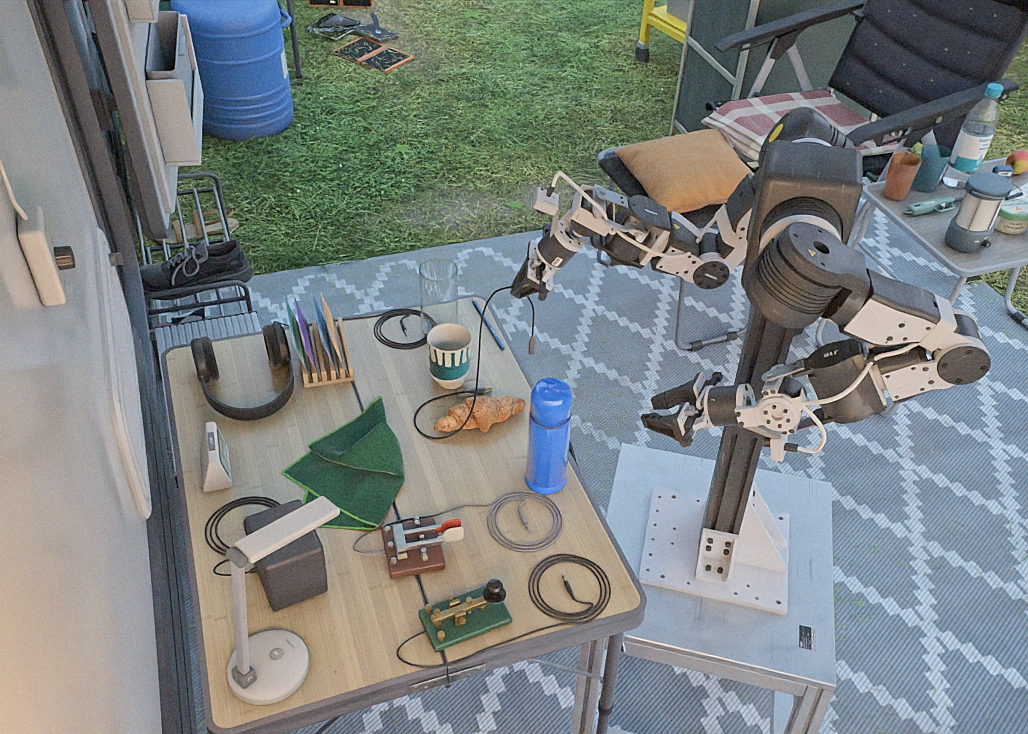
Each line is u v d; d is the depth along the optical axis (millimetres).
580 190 1493
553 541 1548
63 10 2130
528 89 4260
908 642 2273
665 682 2169
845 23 3425
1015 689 2202
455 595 1471
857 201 1293
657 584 1760
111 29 2208
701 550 1756
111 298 1594
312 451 1677
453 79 4283
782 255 1221
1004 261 2493
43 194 1225
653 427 1449
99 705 918
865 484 2620
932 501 2585
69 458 997
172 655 1425
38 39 1570
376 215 3507
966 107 2750
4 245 910
